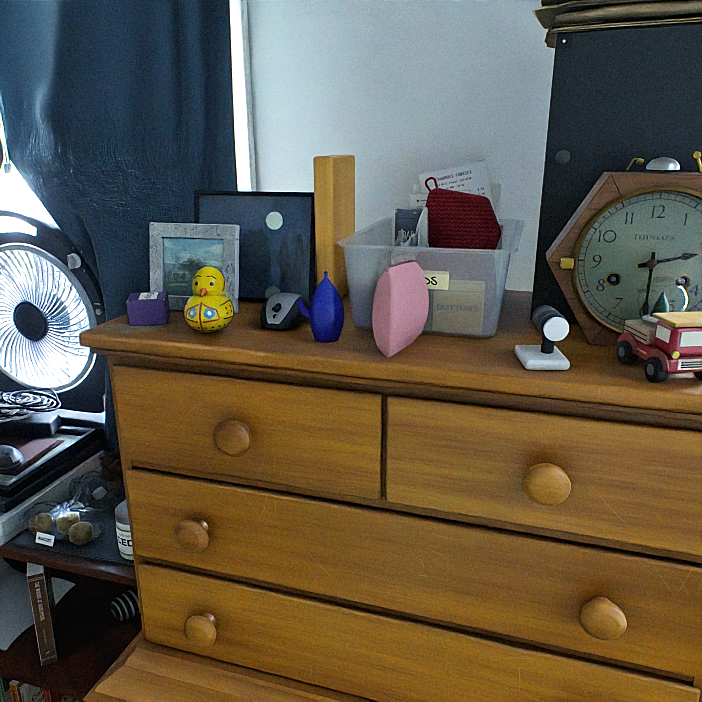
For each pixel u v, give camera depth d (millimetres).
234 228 885
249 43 1213
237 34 1187
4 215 1393
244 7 1181
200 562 901
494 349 749
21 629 1378
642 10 717
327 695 896
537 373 672
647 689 744
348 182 976
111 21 1199
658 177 691
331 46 1168
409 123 1167
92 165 1309
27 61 1317
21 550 1156
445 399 721
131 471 890
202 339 792
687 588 692
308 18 1166
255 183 1287
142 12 1193
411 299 724
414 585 801
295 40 1185
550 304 845
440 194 952
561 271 746
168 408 835
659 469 662
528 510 722
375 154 1203
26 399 1371
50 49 1266
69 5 1190
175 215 1279
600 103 756
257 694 911
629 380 652
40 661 1304
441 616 802
